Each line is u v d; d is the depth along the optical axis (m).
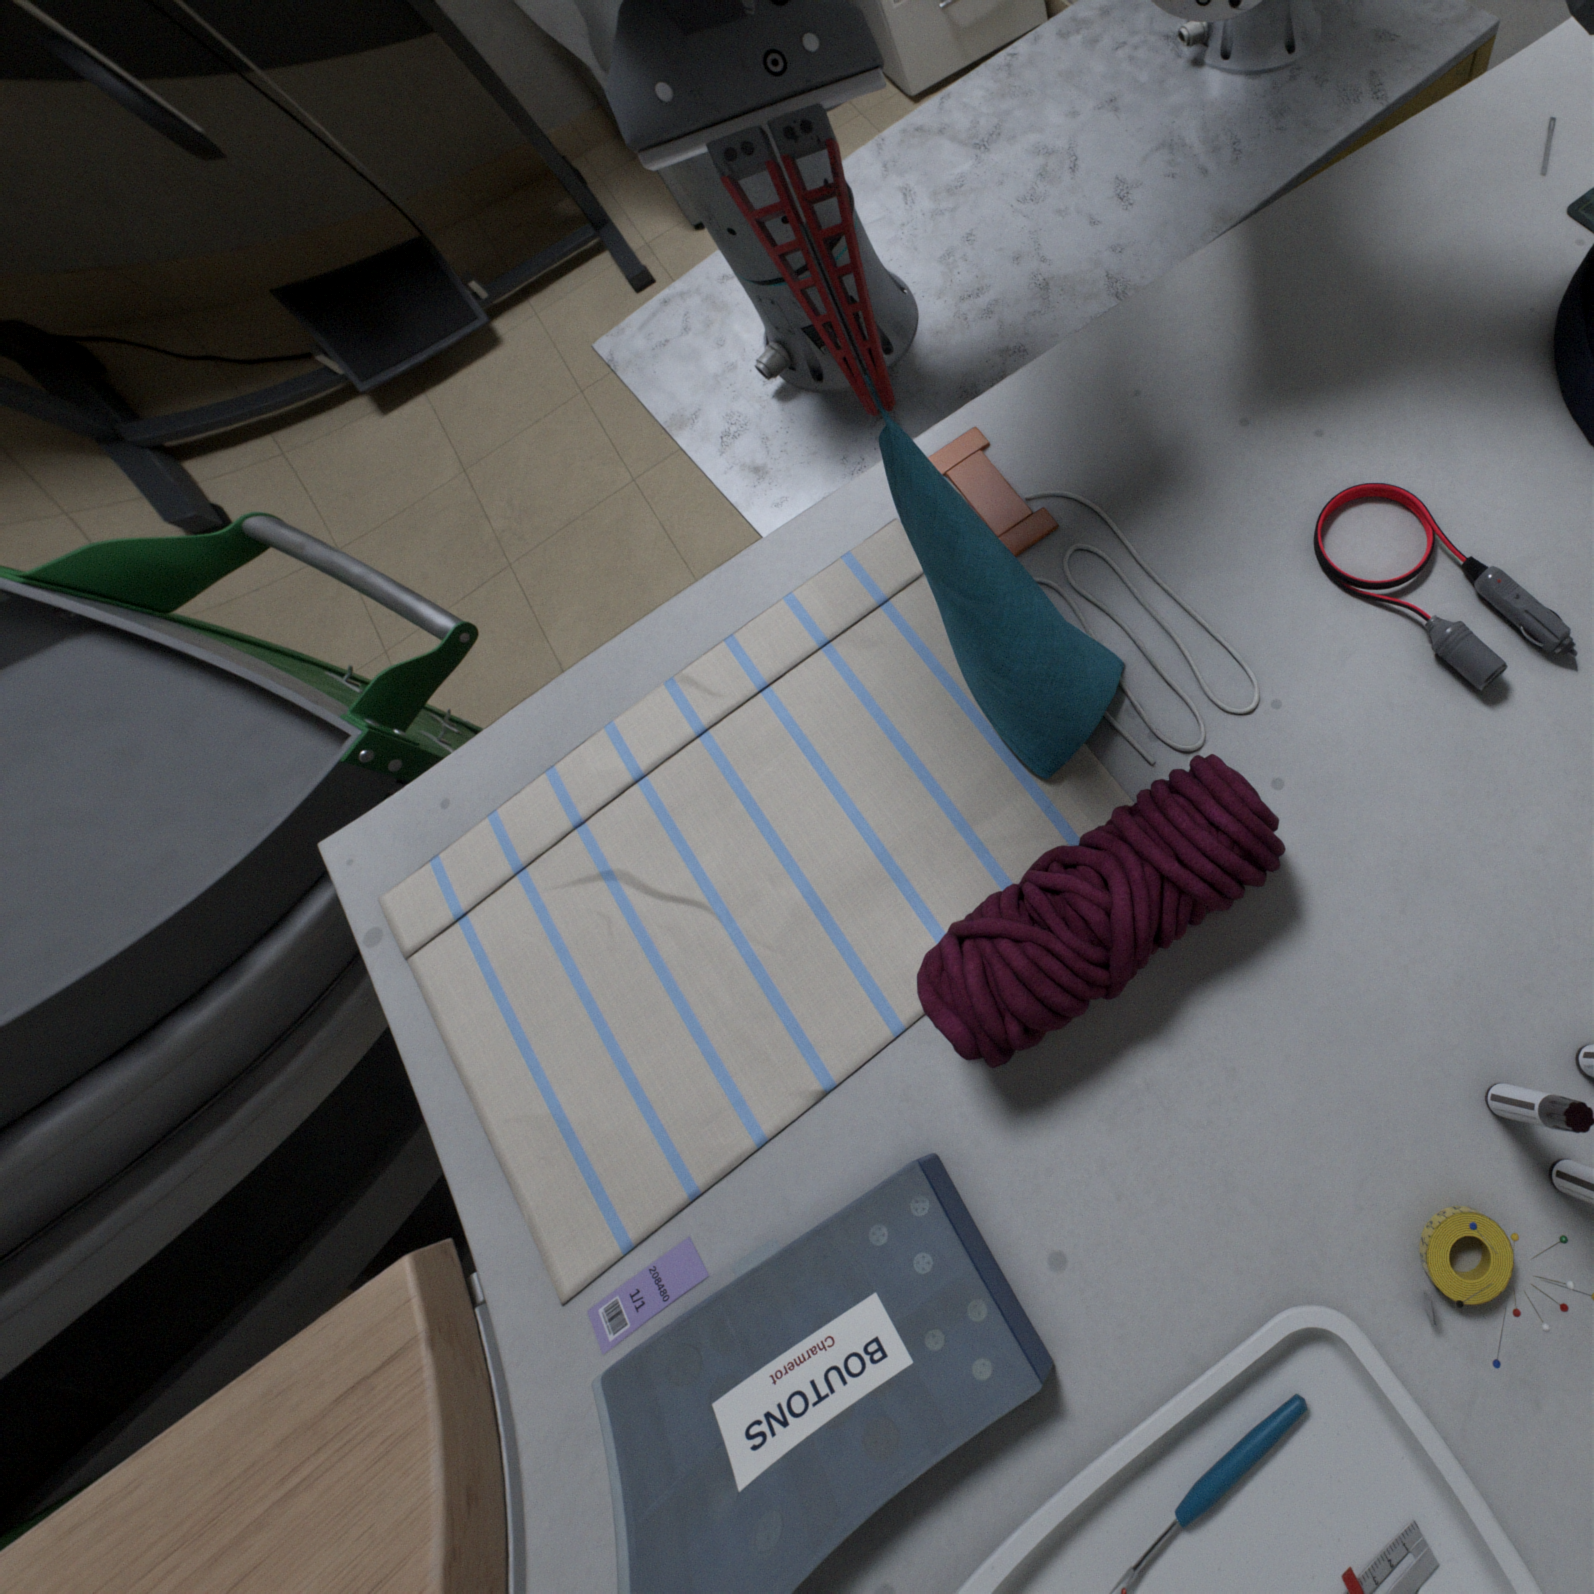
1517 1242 0.469
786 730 0.603
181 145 1.500
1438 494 0.622
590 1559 0.462
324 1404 0.497
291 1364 0.505
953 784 0.580
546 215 2.100
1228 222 0.908
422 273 1.890
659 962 0.558
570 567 1.748
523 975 0.562
